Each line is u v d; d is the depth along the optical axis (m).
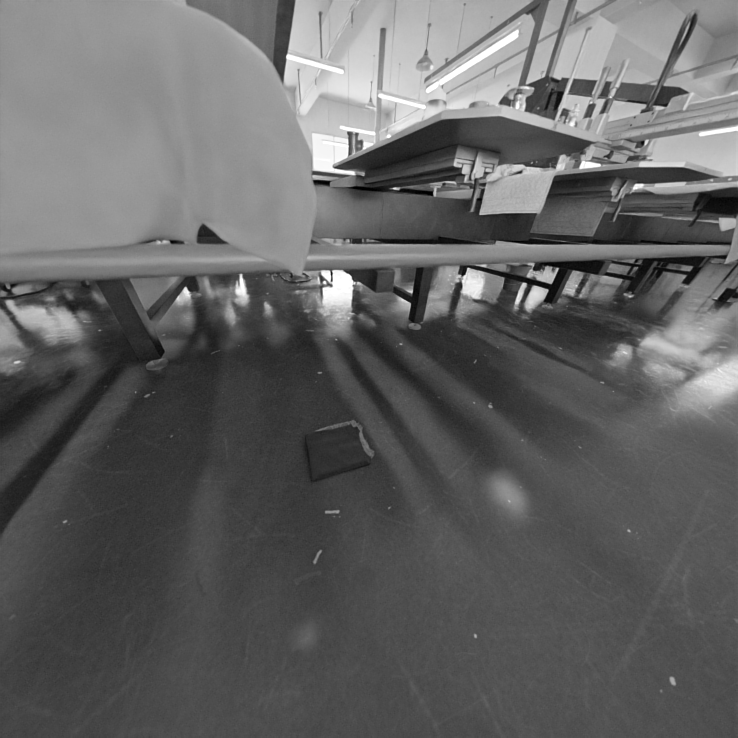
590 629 0.474
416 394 1.074
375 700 0.394
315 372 1.184
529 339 1.634
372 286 0.460
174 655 0.424
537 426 0.940
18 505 0.616
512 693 0.406
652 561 0.576
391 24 5.006
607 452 0.848
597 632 0.471
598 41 3.946
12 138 0.246
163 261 0.305
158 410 0.920
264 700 0.389
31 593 0.481
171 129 0.281
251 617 0.467
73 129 0.259
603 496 0.709
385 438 0.855
